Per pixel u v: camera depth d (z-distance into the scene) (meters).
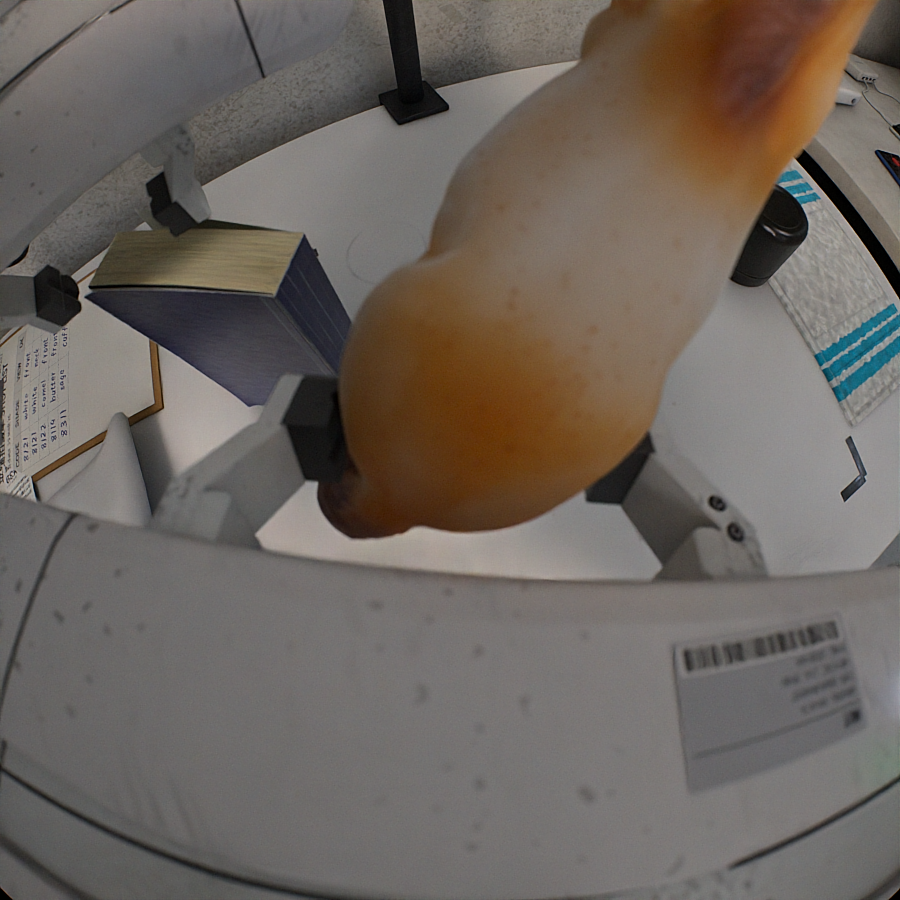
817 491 0.282
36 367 0.349
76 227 0.362
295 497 0.305
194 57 0.059
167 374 0.335
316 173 0.377
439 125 0.385
